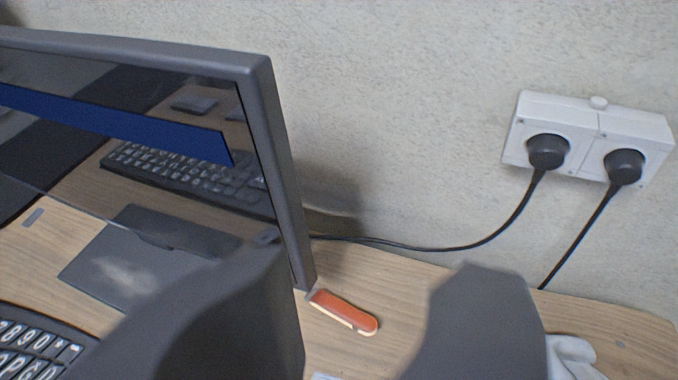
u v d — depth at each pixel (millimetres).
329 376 449
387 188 598
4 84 353
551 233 541
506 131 449
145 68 255
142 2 505
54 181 495
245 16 464
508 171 490
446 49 404
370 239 607
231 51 247
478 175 513
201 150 299
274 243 373
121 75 270
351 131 538
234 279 105
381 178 586
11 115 402
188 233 434
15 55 309
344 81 481
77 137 368
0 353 467
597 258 544
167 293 97
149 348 73
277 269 122
